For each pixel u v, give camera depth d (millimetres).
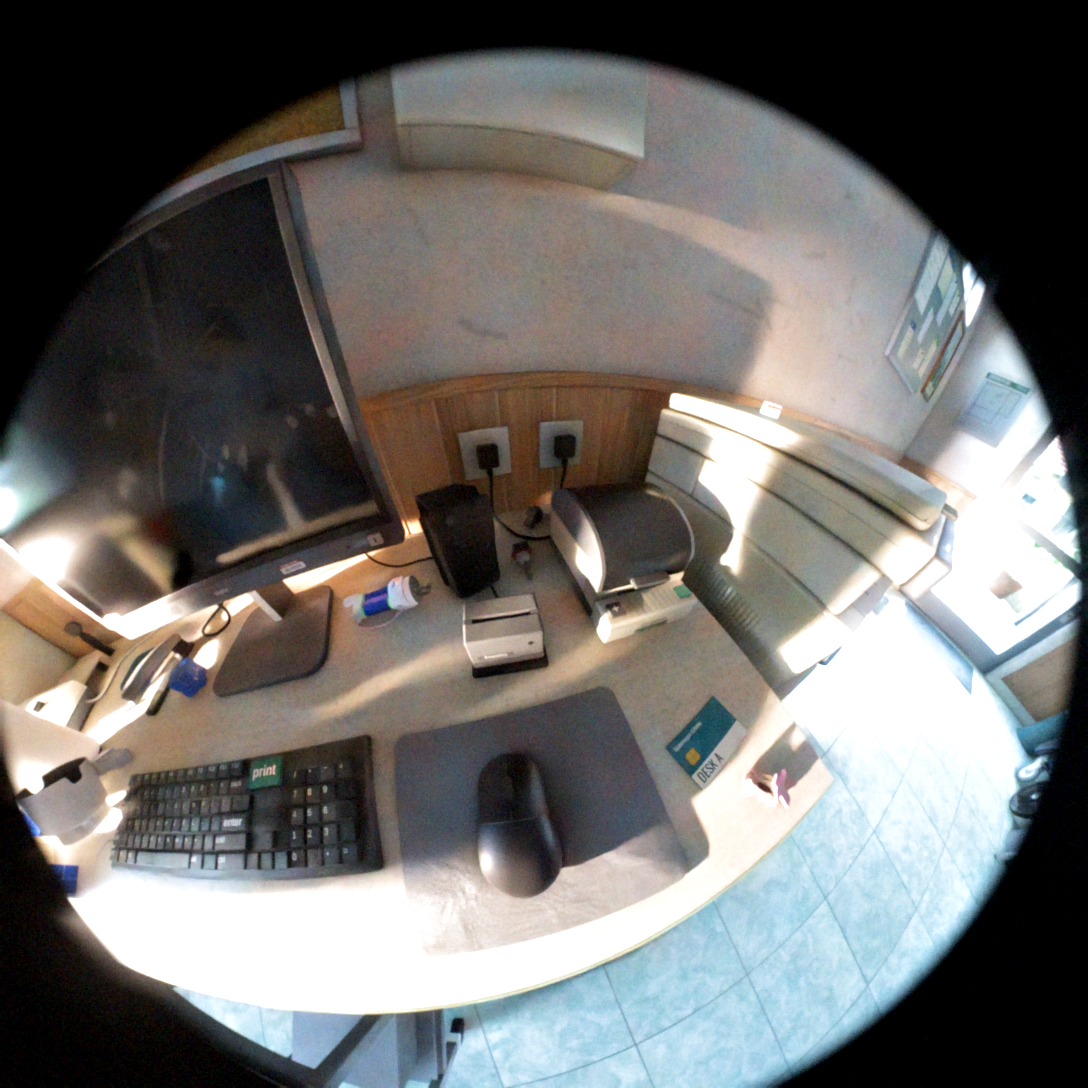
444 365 283
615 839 154
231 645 285
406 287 195
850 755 621
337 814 152
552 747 209
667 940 386
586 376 339
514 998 306
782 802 142
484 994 79
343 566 401
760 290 249
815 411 500
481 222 158
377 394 274
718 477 297
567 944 105
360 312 198
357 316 200
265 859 113
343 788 166
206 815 125
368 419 296
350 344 221
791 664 248
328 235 120
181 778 137
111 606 136
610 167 101
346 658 277
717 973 286
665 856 139
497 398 336
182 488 127
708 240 189
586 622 306
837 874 367
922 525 98
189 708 207
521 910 121
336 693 245
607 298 258
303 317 98
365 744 201
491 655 242
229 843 113
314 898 111
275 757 174
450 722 229
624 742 207
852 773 574
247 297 72
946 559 87
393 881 132
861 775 555
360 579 375
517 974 90
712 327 306
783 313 281
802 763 168
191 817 116
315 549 232
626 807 170
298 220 54
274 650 269
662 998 270
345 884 124
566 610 320
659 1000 267
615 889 128
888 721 655
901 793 443
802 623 228
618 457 475
